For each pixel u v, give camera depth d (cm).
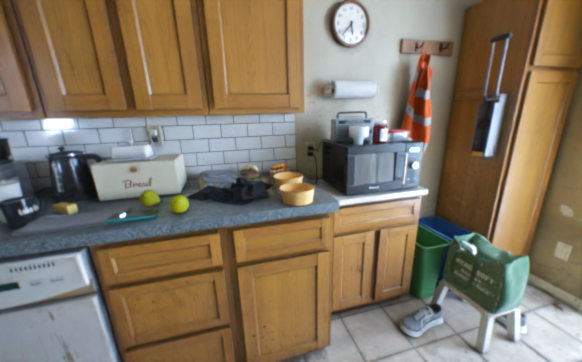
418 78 157.7
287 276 104.0
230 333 103.0
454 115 176.2
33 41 84.8
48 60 87.2
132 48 92.8
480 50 154.3
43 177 122.4
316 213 97.4
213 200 102.5
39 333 81.5
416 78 152.4
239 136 142.8
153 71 97.1
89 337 86.5
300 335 114.9
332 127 138.5
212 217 86.6
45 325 81.4
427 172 188.7
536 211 164.3
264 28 103.7
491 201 156.6
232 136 141.7
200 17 97.7
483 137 156.8
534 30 127.1
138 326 91.7
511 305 125.0
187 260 89.9
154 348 95.2
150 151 113.5
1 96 86.3
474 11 155.5
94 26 88.1
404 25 152.8
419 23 155.1
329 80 149.1
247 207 95.2
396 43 154.5
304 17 136.0
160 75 98.1
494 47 146.2
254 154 147.9
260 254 96.9
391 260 145.2
